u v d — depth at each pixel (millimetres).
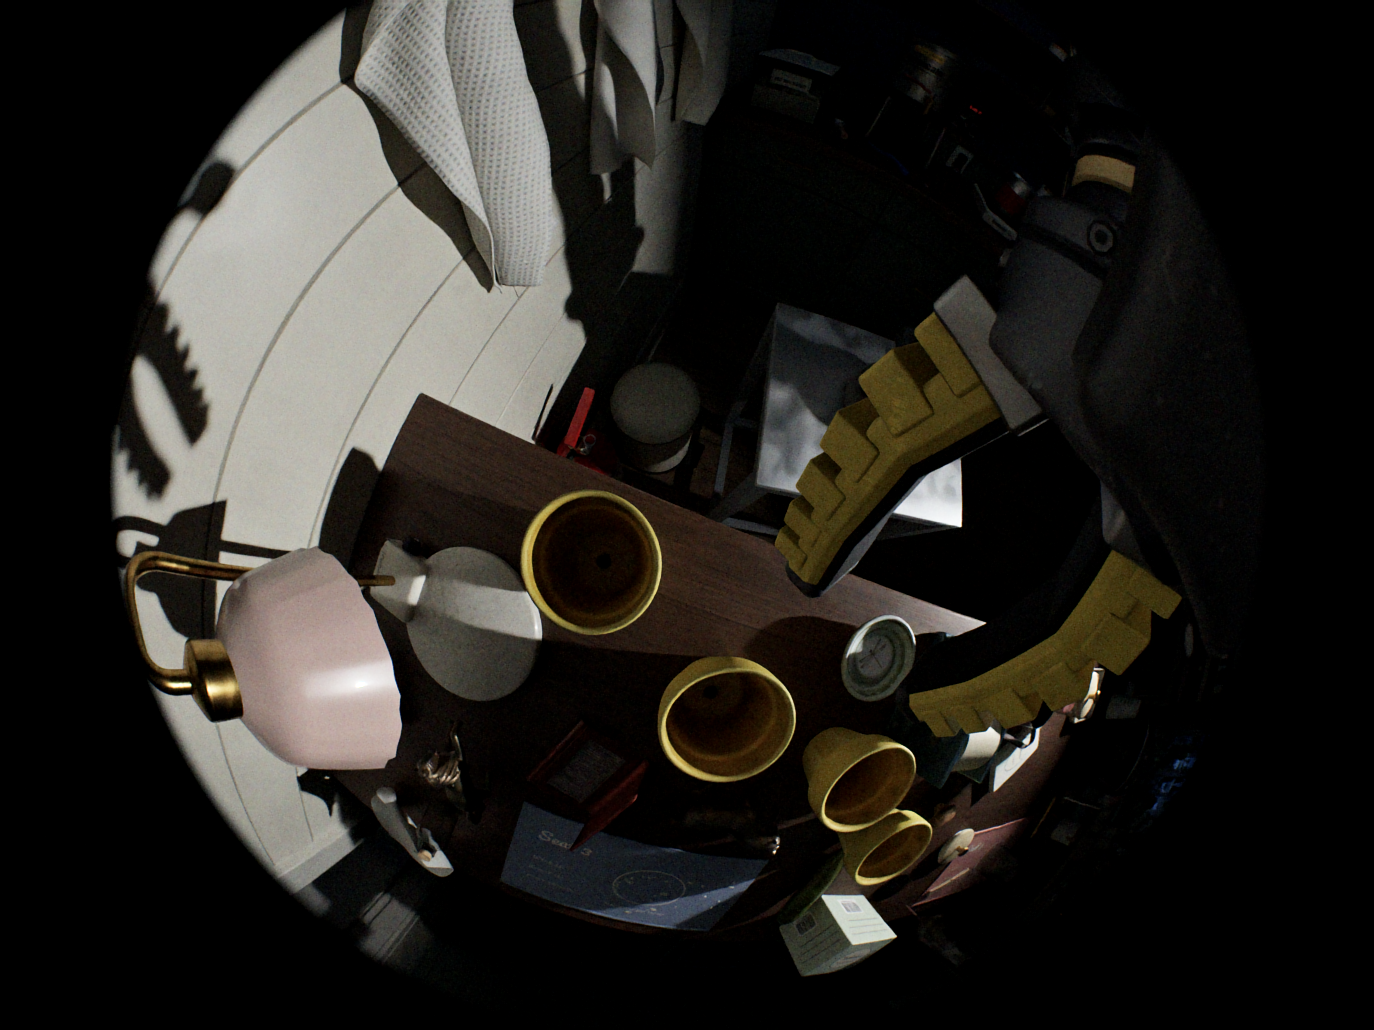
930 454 51
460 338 387
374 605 289
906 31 325
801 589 92
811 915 201
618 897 219
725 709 298
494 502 334
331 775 205
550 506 246
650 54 235
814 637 331
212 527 93
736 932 204
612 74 267
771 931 204
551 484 344
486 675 276
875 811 209
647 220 755
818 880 224
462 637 282
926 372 50
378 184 153
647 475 1295
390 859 423
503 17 73
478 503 332
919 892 217
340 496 267
